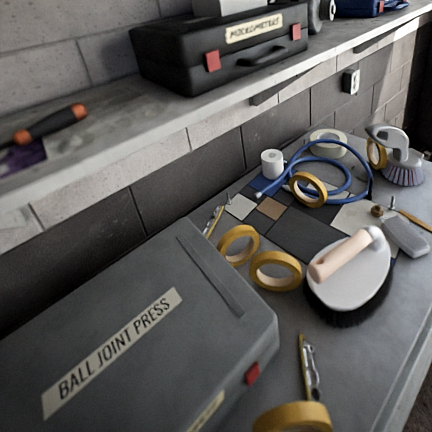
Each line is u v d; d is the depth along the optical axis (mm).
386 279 558
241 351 428
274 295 586
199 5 590
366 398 431
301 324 532
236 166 966
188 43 427
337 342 499
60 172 316
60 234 633
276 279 600
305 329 524
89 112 466
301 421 349
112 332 476
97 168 342
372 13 851
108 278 569
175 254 599
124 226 737
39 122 393
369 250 595
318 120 1248
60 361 448
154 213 790
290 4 579
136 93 521
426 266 598
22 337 488
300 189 854
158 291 530
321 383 453
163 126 388
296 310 555
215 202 855
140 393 399
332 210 765
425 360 639
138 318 491
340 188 817
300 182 882
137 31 531
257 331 449
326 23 881
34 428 380
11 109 517
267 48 542
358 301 509
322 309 528
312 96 1166
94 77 596
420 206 740
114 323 489
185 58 431
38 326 501
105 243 713
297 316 545
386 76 1621
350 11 899
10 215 478
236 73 506
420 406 1084
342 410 423
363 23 807
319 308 541
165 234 651
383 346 485
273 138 1064
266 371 476
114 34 600
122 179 698
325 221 736
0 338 606
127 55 629
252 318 467
